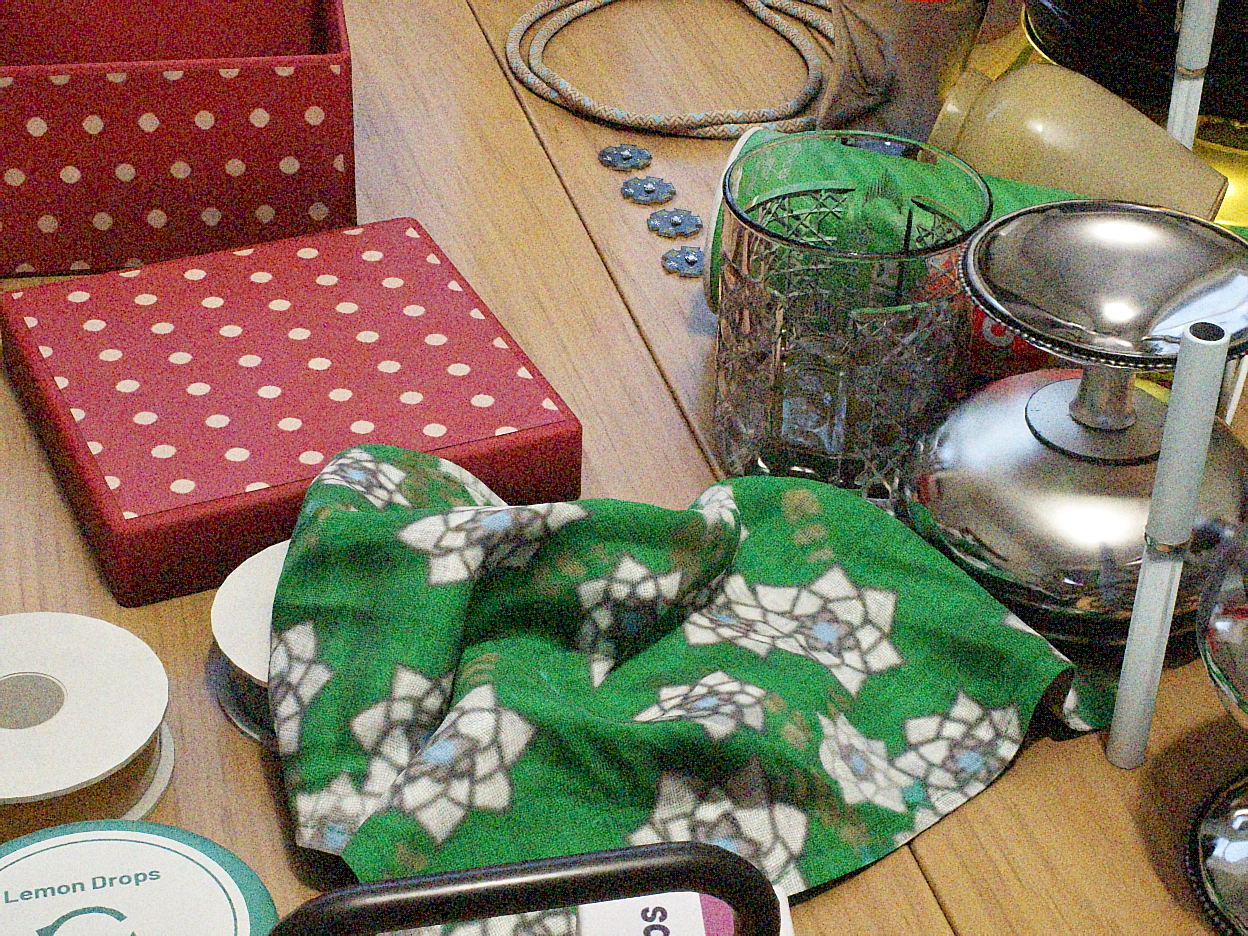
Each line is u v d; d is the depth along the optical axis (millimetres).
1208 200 850
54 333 783
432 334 790
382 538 639
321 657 636
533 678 626
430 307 804
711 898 575
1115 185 846
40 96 829
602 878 430
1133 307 702
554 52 1039
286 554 677
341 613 640
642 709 639
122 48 970
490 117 985
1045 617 696
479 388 764
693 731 613
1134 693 652
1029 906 622
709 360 836
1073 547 677
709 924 568
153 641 699
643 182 939
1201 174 855
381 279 818
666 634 665
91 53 969
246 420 745
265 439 736
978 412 719
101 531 712
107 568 717
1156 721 684
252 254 829
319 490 679
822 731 649
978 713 669
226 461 726
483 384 766
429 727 620
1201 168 857
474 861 597
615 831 614
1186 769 667
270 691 639
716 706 627
